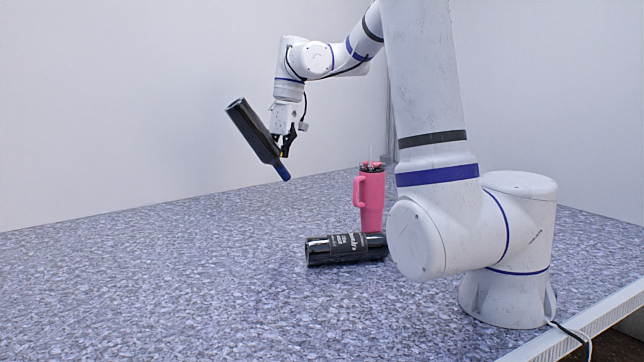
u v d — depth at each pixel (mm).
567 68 1644
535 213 943
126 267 1281
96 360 902
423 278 890
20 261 1325
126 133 1689
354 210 1703
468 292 1042
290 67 1459
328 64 1417
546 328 987
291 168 2105
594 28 1553
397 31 916
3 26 1433
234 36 1841
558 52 1660
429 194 888
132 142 1707
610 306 1072
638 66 1468
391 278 1205
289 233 1501
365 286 1167
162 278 1218
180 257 1339
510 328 984
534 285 984
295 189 1959
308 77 1454
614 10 1498
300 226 1558
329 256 1250
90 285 1187
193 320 1030
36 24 1478
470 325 1001
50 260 1329
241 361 894
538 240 960
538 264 975
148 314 1055
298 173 2131
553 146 1727
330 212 1685
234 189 1968
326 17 2054
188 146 1824
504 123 1875
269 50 1935
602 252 1341
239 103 1471
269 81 1962
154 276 1229
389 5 925
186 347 938
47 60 1513
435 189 884
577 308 1060
